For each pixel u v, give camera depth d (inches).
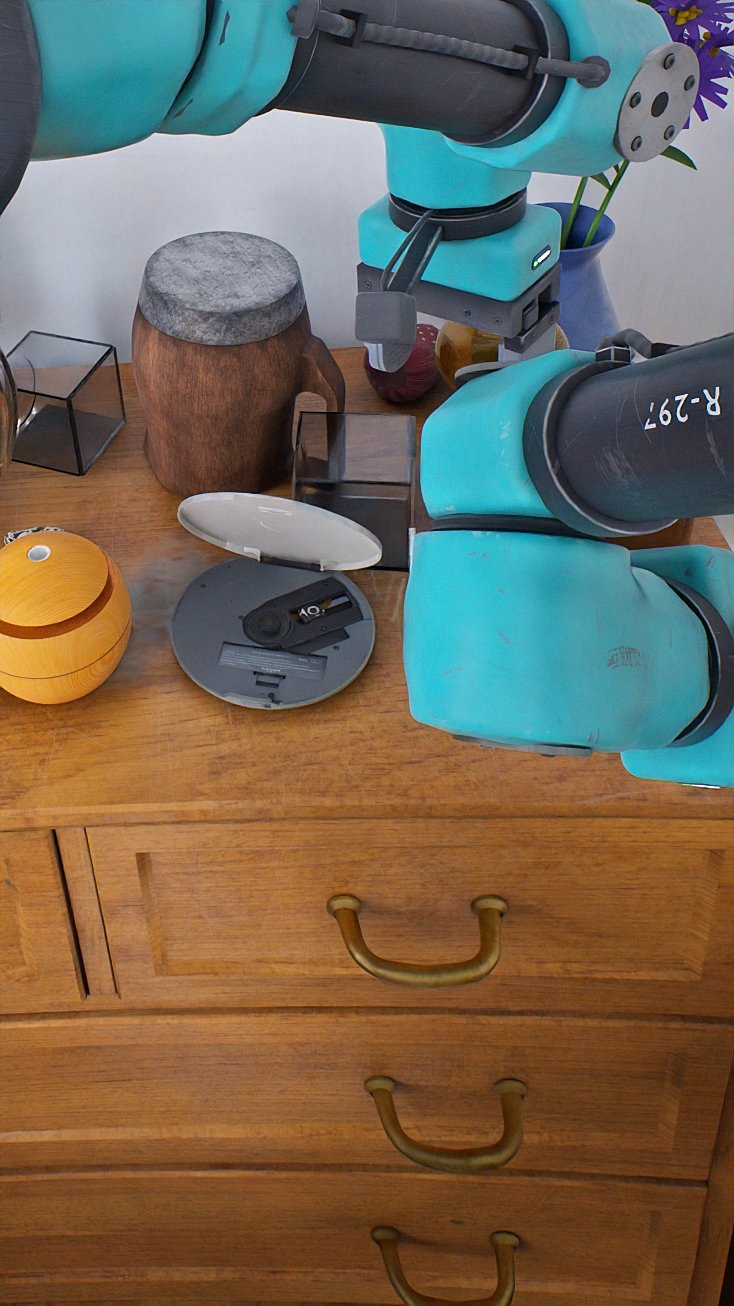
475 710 17.68
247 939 30.46
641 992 30.42
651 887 28.53
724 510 15.05
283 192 38.83
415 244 24.01
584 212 34.53
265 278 32.21
